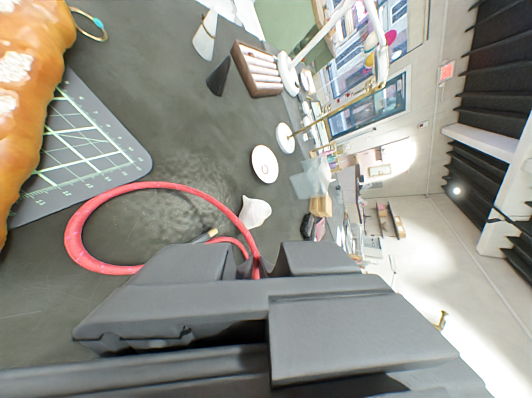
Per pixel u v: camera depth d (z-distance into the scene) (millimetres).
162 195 142
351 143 4177
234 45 236
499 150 1820
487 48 1922
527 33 1478
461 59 2406
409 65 2728
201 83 194
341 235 885
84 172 103
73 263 96
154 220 134
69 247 92
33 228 86
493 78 2005
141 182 125
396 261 2935
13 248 80
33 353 82
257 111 296
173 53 167
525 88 1650
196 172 173
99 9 121
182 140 164
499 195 1887
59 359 88
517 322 1737
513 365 1544
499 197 1891
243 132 252
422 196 3953
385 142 3713
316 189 569
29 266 84
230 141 224
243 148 247
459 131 2573
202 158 182
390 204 4282
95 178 106
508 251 2094
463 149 2687
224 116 220
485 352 1680
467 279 2236
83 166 103
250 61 258
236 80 253
